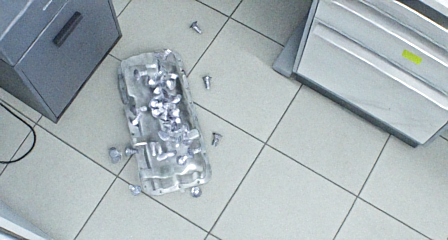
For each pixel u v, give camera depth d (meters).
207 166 1.552
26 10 1.135
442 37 1.031
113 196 1.526
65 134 1.583
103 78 1.642
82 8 1.359
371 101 1.428
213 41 1.686
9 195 1.521
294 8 1.729
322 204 1.527
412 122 1.395
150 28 1.698
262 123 1.602
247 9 1.725
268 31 1.700
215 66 1.658
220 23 1.707
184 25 1.703
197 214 1.514
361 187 1.545
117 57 1.665
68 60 1.444
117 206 1.517
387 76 1.213
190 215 1.513
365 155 1.574
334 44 1.229
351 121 1.607
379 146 1.583
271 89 1.636
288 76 1.627
